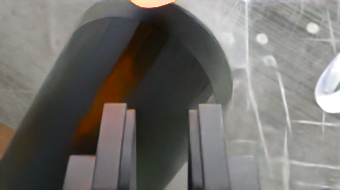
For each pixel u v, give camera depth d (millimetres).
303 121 400
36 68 444
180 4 388
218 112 191
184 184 452
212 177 166
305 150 409
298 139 407
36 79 448
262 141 416
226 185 163
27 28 430
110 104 195
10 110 469
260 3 372
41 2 417
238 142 422
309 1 363
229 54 393
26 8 423
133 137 186
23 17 427
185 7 388
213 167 170
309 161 412
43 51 435
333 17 363
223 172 168
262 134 413
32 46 436
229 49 392
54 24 422
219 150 176
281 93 395
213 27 388
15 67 449
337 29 365
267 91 397
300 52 379
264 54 386
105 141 179
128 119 191
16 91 459
